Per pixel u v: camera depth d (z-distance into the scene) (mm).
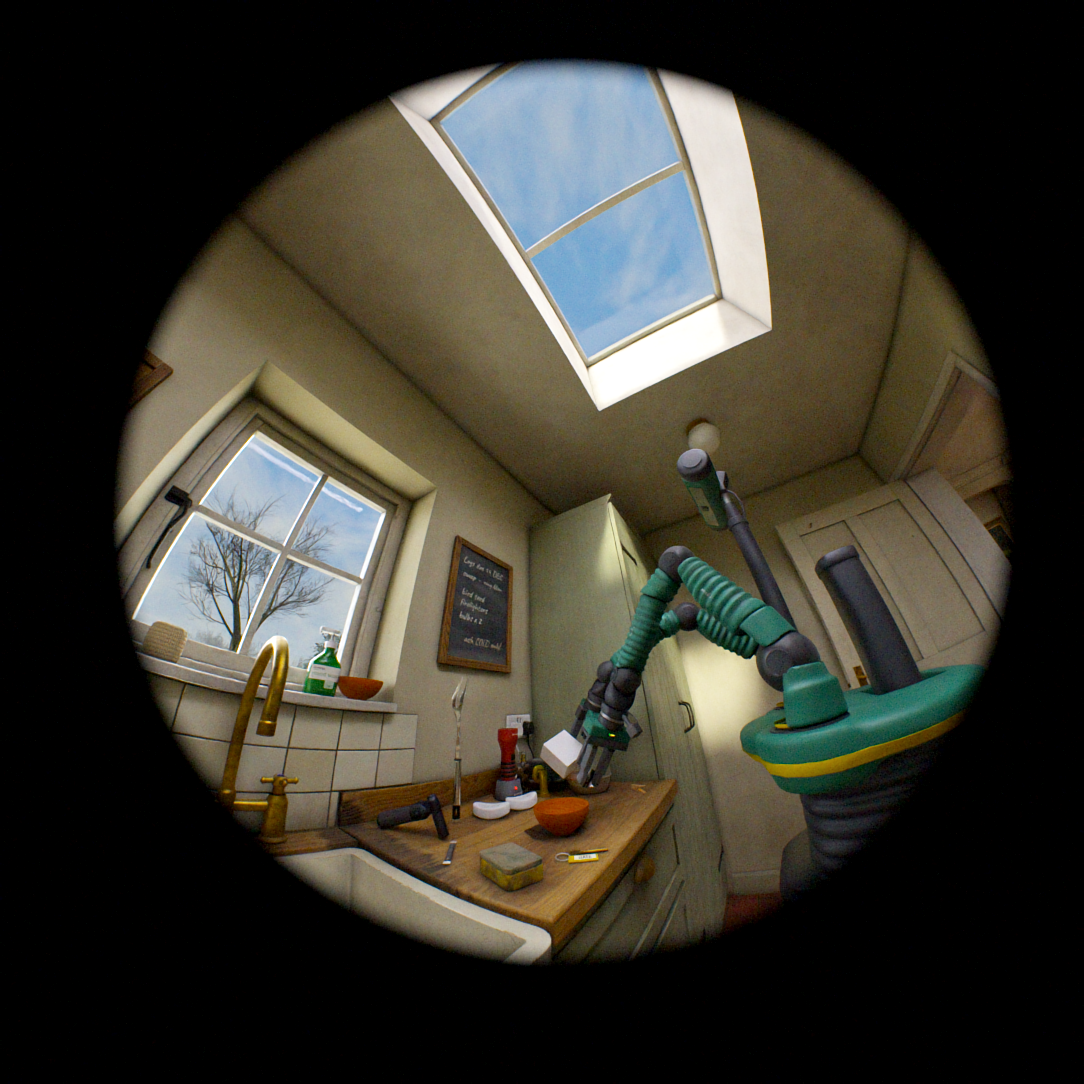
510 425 1440
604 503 1476
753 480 1938
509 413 1383
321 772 443
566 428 1484
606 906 304
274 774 370
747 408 1436
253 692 376
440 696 789
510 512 1557
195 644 432
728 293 1297
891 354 1115
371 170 583
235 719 359
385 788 530
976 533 1038
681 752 1019
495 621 1124
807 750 303
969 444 2109
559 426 1471
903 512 1317
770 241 809
